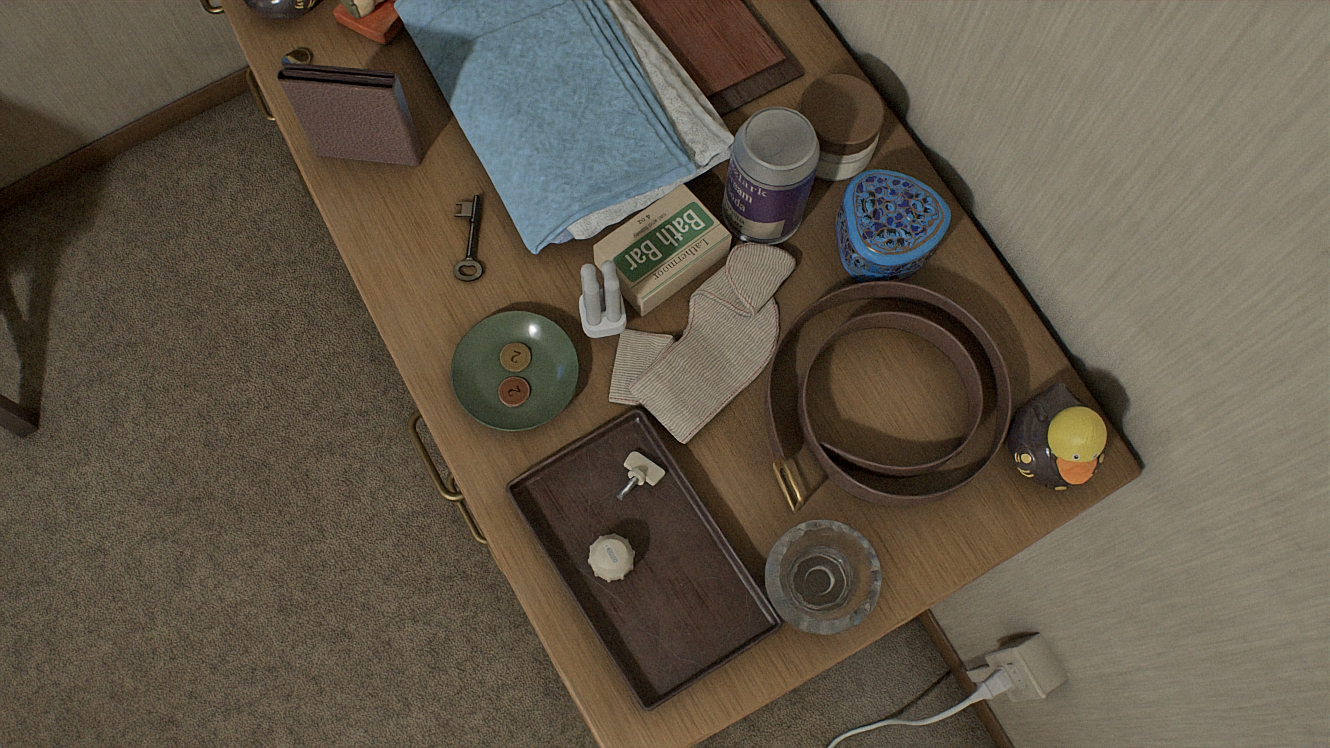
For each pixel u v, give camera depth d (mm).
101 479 1695
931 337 888
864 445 869
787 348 893
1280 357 667
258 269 1819
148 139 1893
